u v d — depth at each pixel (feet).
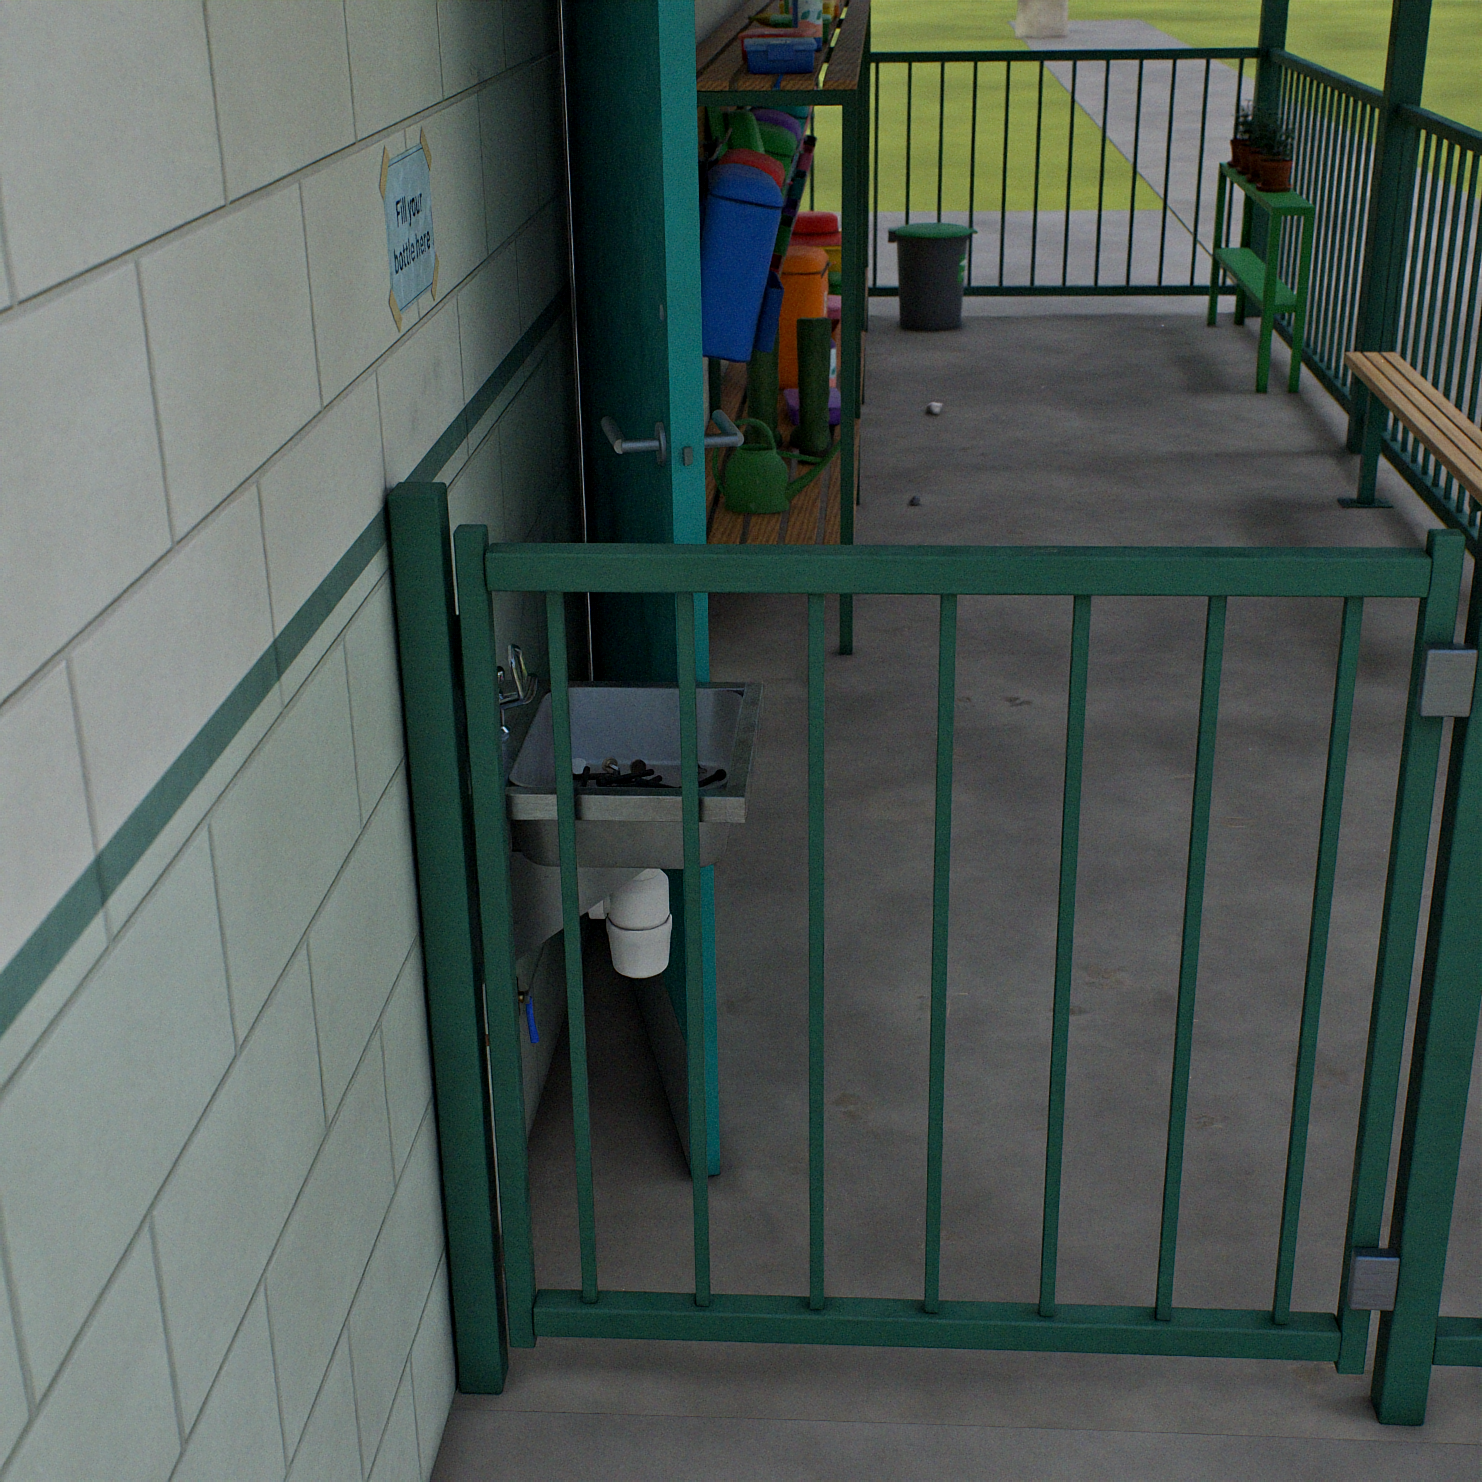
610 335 9.329
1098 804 12.865
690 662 6.744
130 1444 4.442
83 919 4.132
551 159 9.806
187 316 4.708
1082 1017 10.445
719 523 15.803
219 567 4.950
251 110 5.170
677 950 8.942
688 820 6.964
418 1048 7.167
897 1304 7.732
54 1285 4.017
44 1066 3.950
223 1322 5.060
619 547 6.644
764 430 15.898
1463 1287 8.419
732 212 14.315
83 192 4.096
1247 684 14.762
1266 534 18.154
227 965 5.048
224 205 4.964
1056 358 25.033
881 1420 7.724
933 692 14.694
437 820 6.959
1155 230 34.135
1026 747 13.732
